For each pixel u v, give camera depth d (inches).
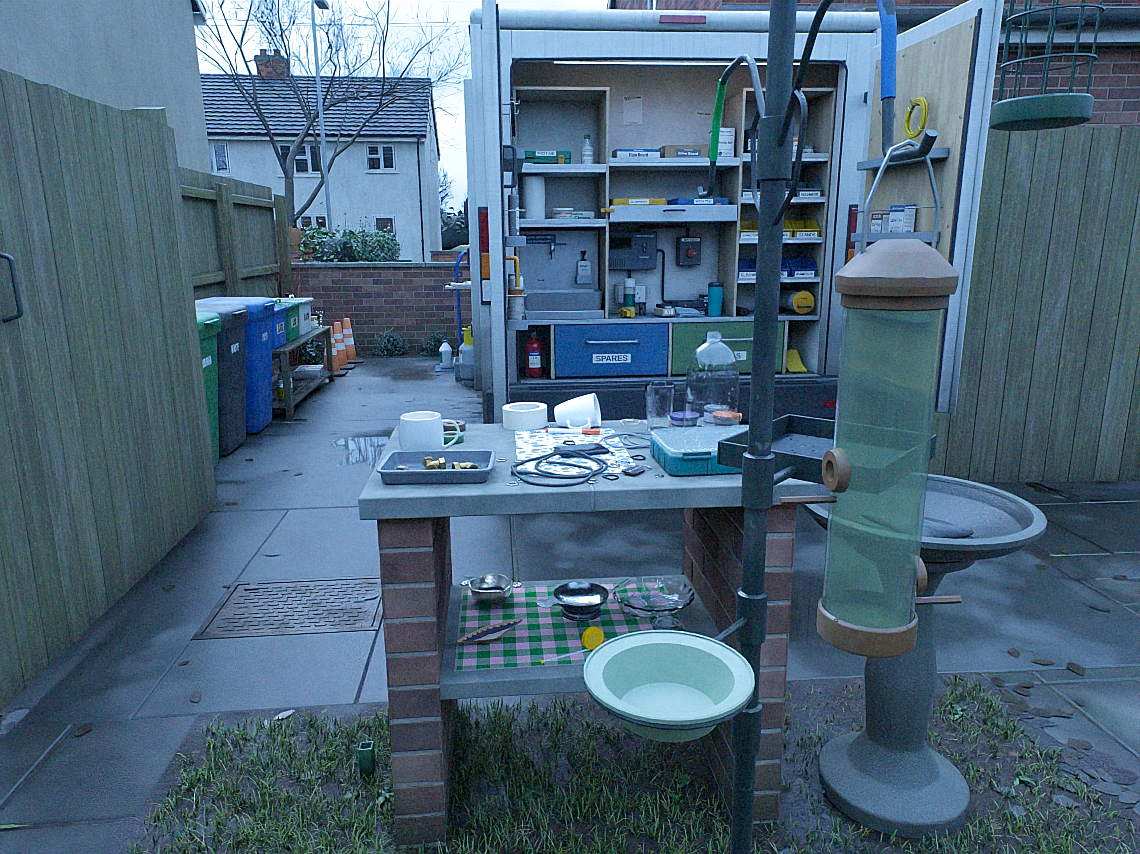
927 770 71.95
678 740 29.16
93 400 104.94
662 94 167.24
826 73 169.23
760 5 321.39
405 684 64.92
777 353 168.77
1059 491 161.35
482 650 71.07
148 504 120.17
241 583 120.77
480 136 150.38
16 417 88.44
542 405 82.22
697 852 67.89
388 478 62.63
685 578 85.72
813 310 169.72
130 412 115.24
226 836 70.30
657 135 169.01
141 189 121.21
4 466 86.16
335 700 90.18
